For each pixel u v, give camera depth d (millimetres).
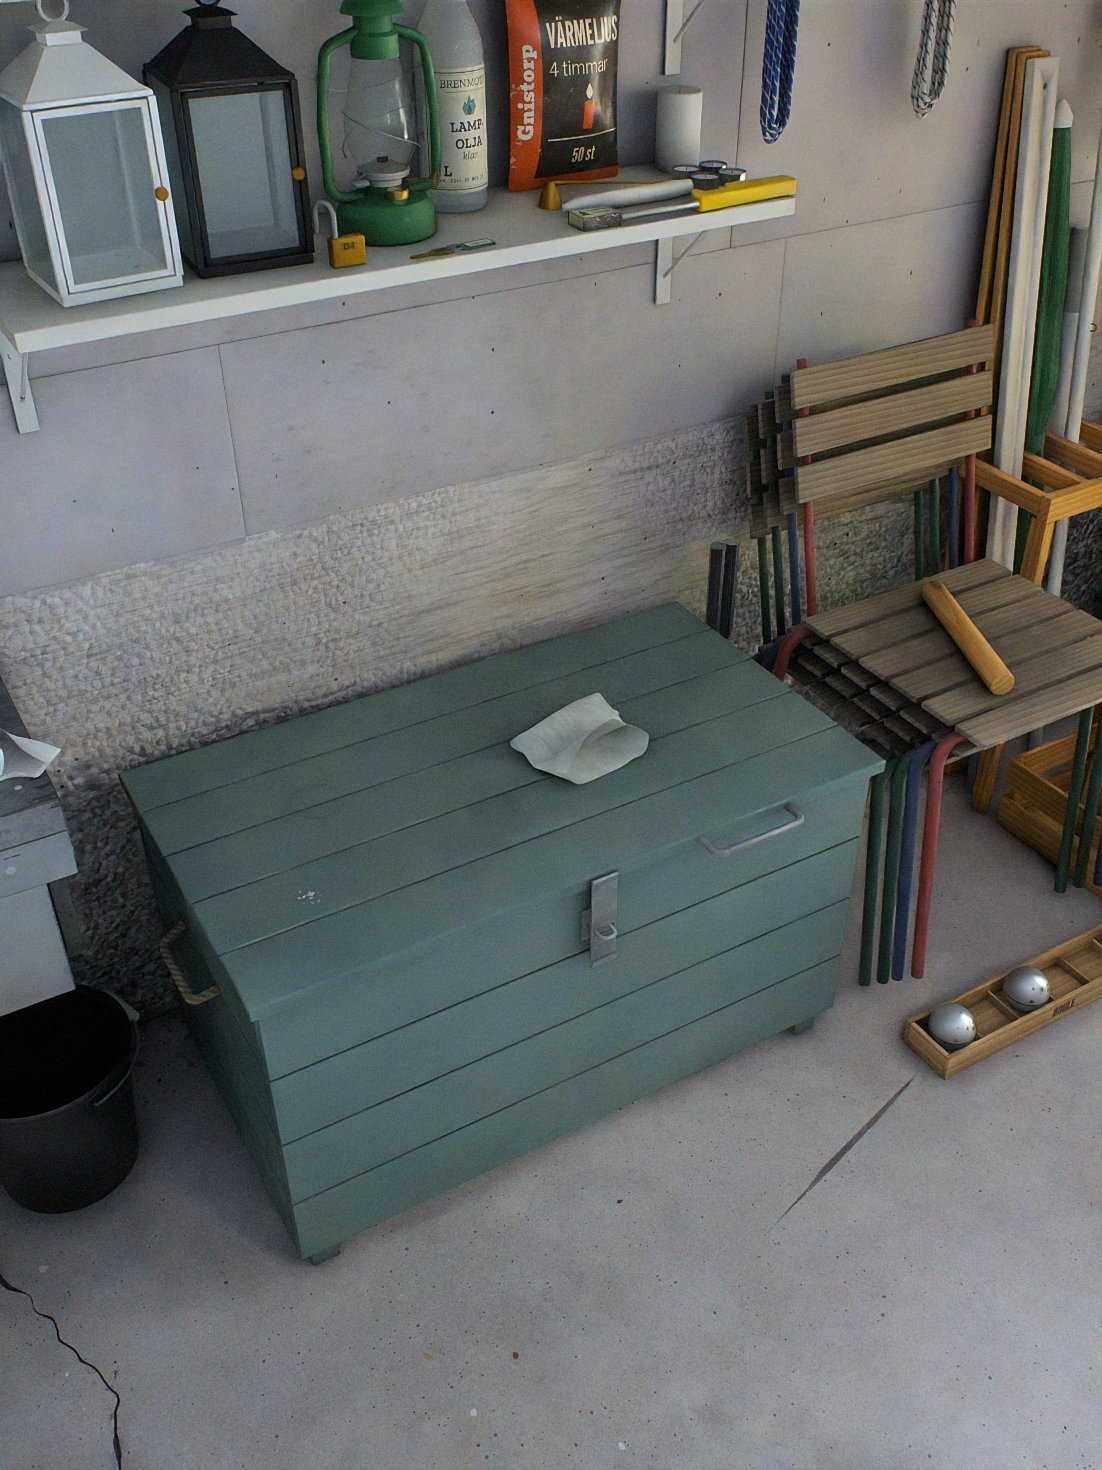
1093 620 2196
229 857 1762
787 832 1915
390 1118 1792
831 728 1986
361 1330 1823
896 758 2110
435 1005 1724
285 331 1796
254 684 2046
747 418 2177
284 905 1689
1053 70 2141
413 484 2008
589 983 1860
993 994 2264
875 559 2610
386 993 1668
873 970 2352
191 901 1696
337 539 1994
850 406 2114
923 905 2100
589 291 1993
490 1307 1849
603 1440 1704
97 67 1376
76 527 1783
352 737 1973
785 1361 1785
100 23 1510
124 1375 1775
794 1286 1872
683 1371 1775
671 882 1840
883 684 2115
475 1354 1795
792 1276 1884
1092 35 2227
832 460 2128
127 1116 1968
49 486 1739
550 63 1718
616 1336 1815
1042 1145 2058
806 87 2003
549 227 1680
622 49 1831
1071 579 2964
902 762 2061
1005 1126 2087
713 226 1741
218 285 1506
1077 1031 2239
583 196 1717
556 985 1827
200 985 1909
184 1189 2002
